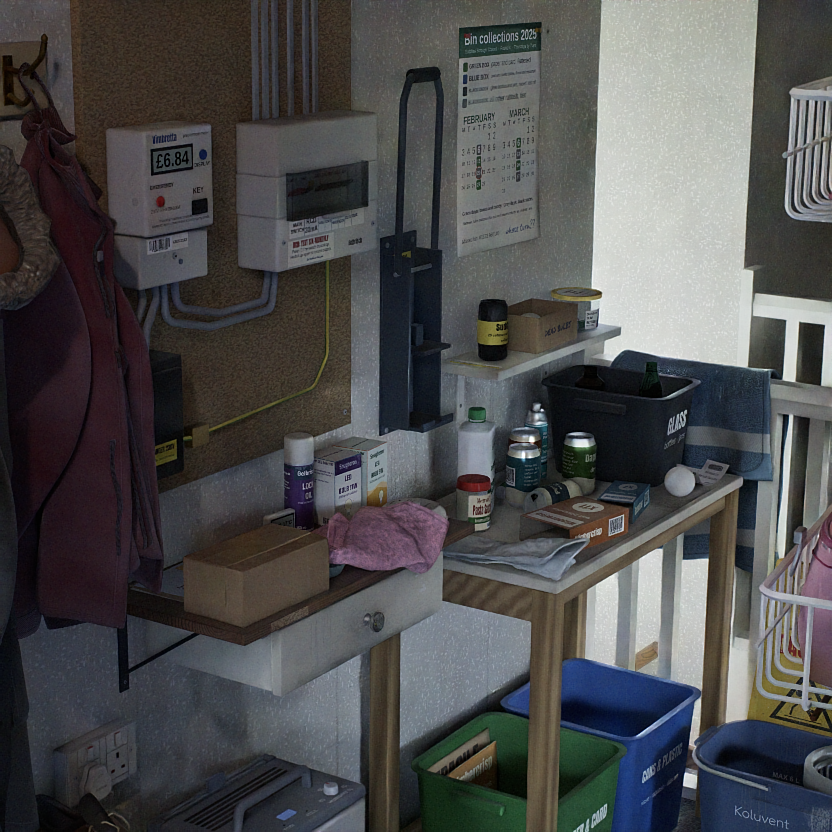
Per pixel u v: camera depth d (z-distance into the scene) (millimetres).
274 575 2682
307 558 2740
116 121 2623
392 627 2958
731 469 3776
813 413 3660
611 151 4750
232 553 2696
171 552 2899
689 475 3582
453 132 3401
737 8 4482
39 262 2173
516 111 3575
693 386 3682
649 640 4997
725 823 3614
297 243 2885
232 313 2856
